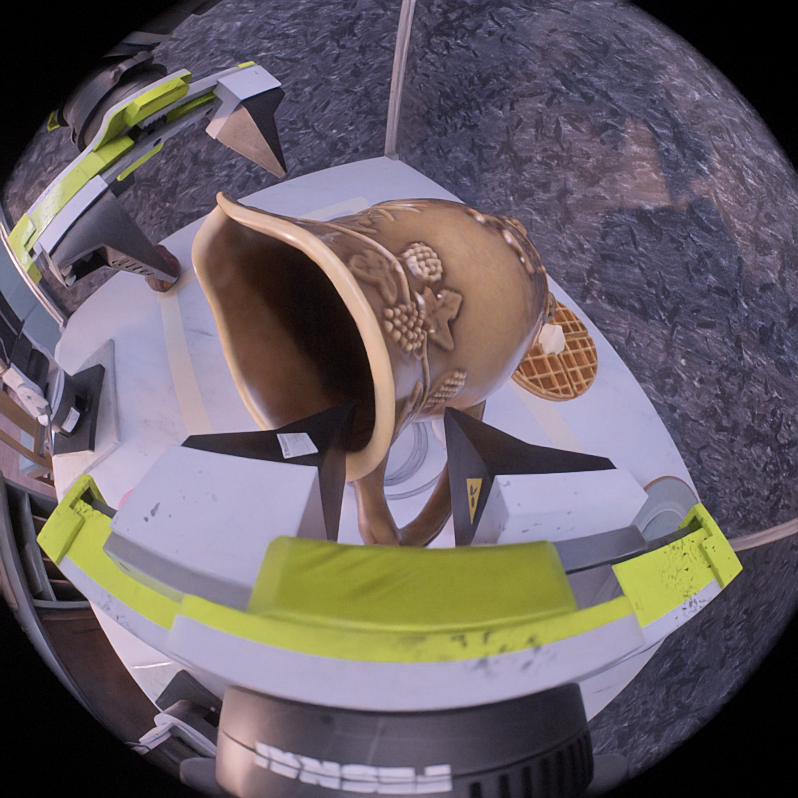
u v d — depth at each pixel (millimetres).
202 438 63
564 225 389
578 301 449
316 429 80
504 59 229
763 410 177
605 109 190
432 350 99
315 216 483
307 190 525
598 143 243
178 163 332
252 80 85
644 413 384
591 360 395
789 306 92
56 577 319
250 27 134
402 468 316
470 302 107
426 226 107
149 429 300
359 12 191
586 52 124
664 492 280
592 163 275
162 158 295
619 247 325
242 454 61
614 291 374
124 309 371
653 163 194
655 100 113
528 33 152
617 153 230
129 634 166
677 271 257
